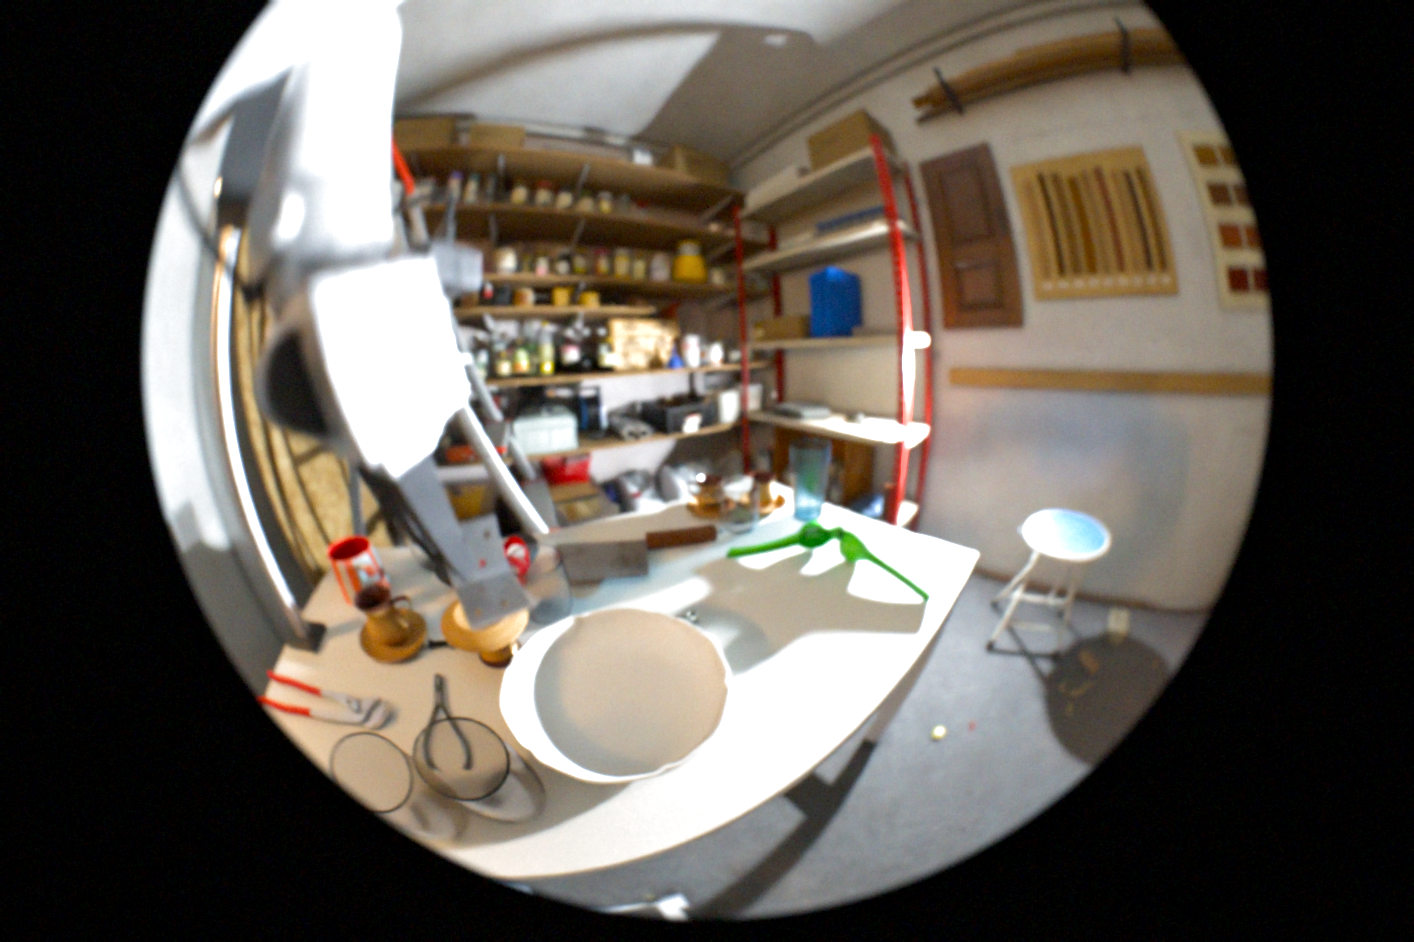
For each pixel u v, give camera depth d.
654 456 2.078
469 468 1.448
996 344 0.970
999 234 0.888
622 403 1.962
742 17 0.930
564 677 0.217
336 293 0.055
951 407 1.148
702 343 2.079
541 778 0.088
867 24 0.861
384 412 0.072
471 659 0.208
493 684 0.184
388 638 0.162
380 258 0.088
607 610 0.304
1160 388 0.350
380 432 0.070
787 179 1.541
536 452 1.307
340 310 0.057
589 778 0.088
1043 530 0.564
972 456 1.052
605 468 1.895
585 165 1.441
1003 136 0.770
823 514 0.607
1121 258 0.463
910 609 0.296
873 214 1.131
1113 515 0.461
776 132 1.847
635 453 2.006
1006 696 0.313
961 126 0.917
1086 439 0.626
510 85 1.159
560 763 0.102
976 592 0.824
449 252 0.135
